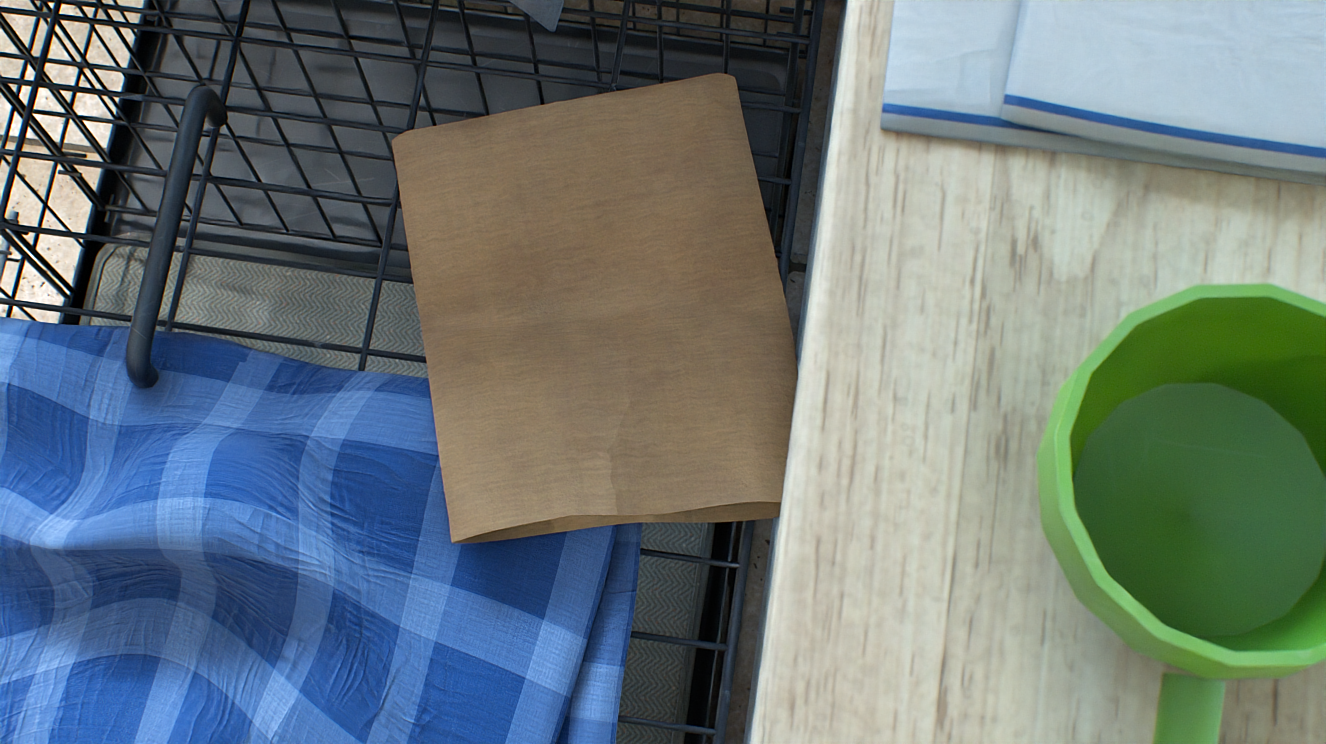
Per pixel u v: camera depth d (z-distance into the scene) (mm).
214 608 819
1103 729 361
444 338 856
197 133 862
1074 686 364
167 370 854
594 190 877
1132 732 361
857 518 374
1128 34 398
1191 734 337
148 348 834
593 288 874
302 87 1583
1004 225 392
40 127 1365
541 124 888
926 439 379
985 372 383
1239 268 388
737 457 827
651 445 827
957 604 369
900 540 373
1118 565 360
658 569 1417
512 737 802
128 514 788
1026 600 369
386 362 1464
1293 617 352
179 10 1607
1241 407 367
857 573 371
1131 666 365
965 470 377
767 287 873
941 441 379
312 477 822
